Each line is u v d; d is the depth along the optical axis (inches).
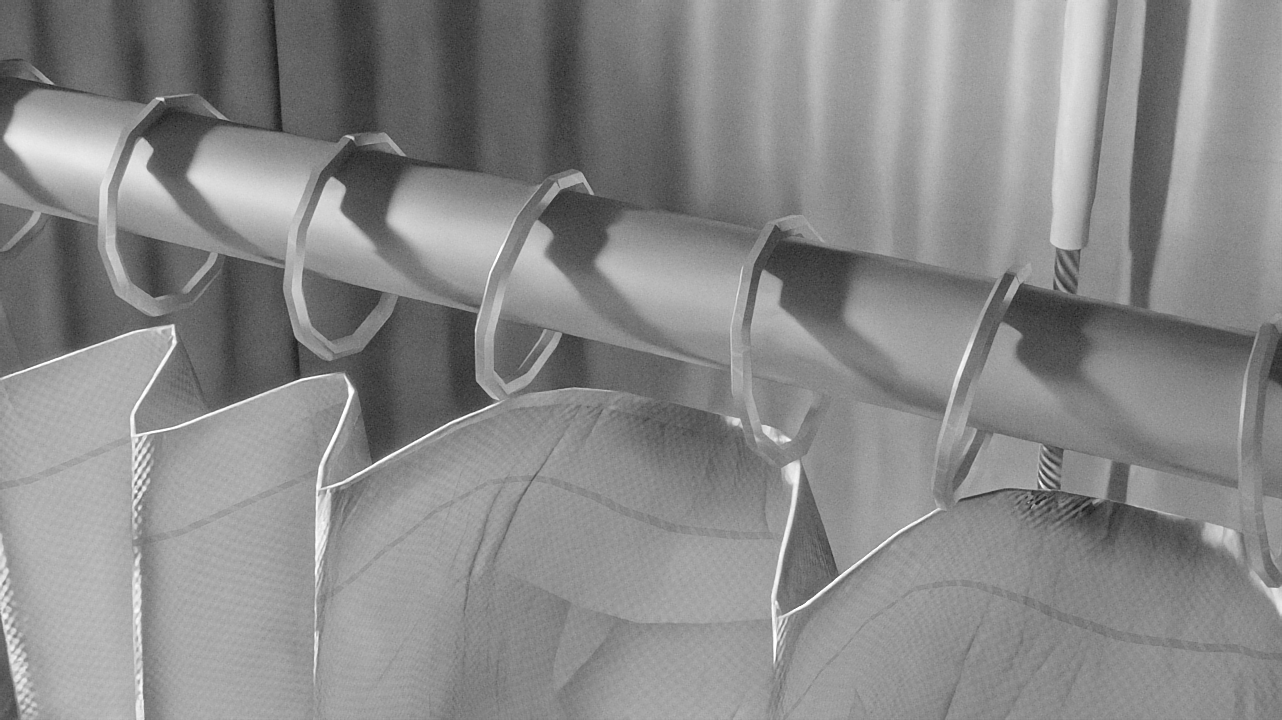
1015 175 52.18
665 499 17.12
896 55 52.21
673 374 58.29
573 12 54.85
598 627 17.02
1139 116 50.31
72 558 17.89
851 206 54.14
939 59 51.17
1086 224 49.42
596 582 17.11
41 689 18.18
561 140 56.93
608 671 16.94
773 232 15.10
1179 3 48.67
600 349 58.72
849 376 14.87
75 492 17.75
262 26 58.43
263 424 16.87
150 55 55.22
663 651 16.83
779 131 54.28
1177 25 48.89
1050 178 51.28
